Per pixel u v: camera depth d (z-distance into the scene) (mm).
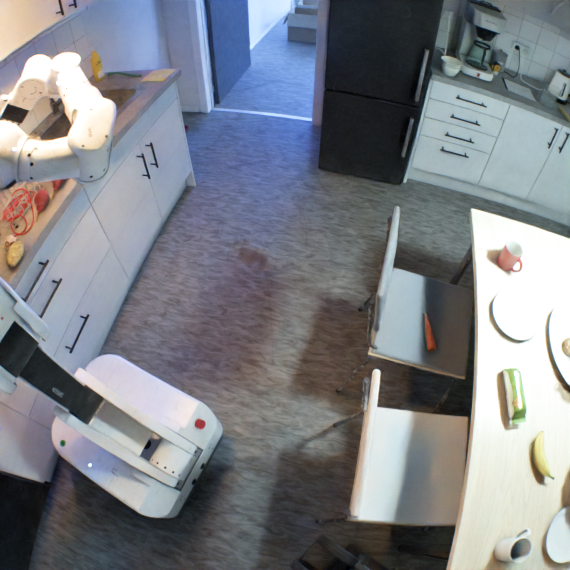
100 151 646
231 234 2356
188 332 1995
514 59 2001
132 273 2141
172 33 2502
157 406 1399
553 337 1143
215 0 2421
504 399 1045
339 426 1734
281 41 4129
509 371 1044
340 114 2222
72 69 688
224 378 1862
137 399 1411
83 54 1736
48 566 1240
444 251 2304
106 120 655
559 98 1858
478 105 1953
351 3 1589
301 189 2576
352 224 2408
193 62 2723
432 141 2284
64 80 678
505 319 1194
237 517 1492
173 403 1409
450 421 1287
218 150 2821
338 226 2397
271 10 4236
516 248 1285
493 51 1943
